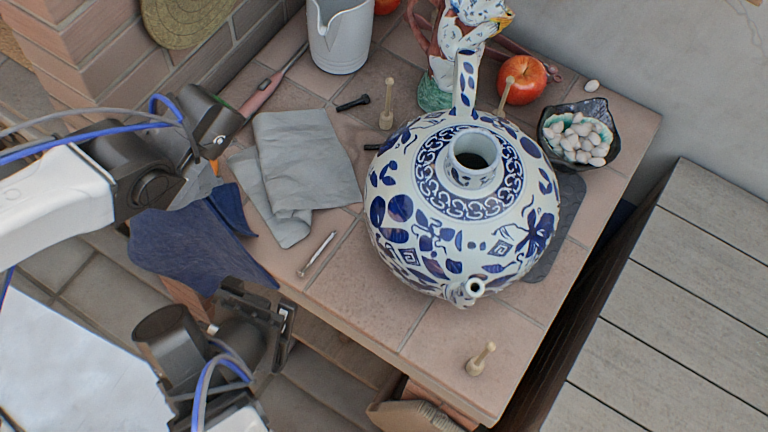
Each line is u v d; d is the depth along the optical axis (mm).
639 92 1073
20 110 1094
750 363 957
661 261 1025
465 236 741
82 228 561
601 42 1040
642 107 1081
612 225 1378
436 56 951
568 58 1102
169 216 912
